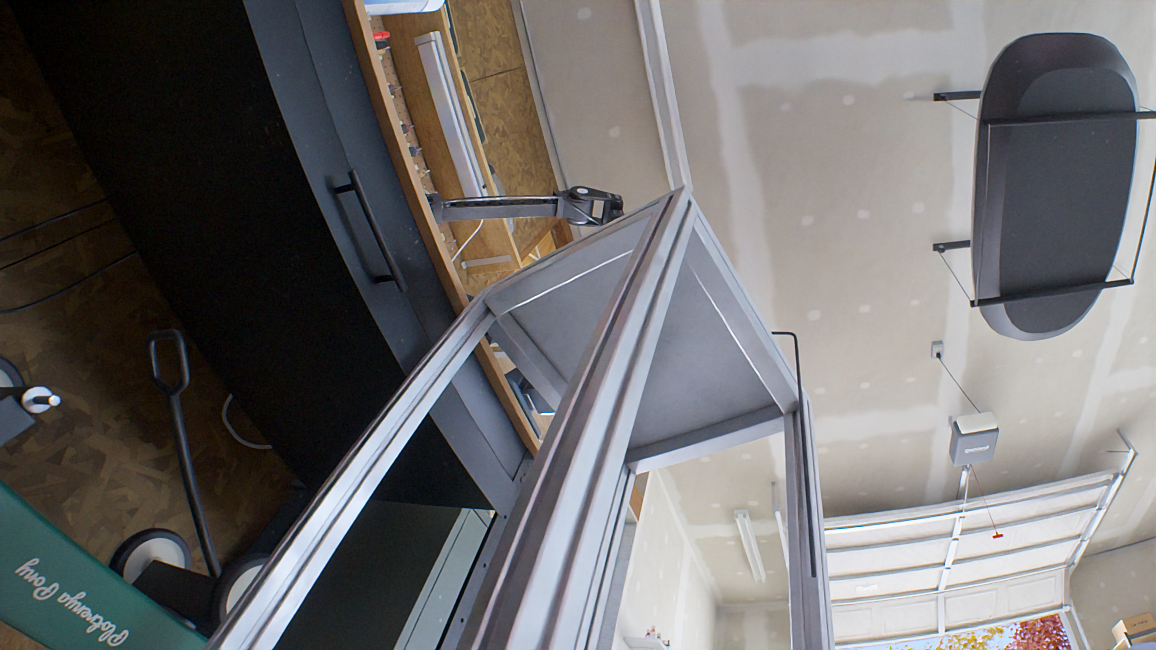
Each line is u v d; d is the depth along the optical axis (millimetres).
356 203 527
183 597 318
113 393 515
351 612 686
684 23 2170
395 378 595
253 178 451
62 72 362
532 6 2105
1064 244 2064
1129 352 3118
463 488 710
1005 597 4189
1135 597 3997
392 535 851
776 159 2490
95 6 332
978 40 2184
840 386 3204
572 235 2689
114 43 356
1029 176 1915
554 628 195
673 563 3601
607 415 314
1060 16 2104
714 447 857
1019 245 2068
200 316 555
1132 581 4156
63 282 456
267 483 787
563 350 803
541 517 233
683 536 4001
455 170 1514
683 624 3542
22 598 165
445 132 1411
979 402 3300
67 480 421
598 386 324
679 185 2509
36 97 414
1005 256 2094
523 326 781
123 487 501
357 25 531
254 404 646
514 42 2131
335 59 511
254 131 423
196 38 367
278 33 400
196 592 325
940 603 4204
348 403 626
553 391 799
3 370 251
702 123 2401
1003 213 1996
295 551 324
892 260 2761
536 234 2273
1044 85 1734
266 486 783
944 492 3800
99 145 415
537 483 260
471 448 701
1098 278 2149
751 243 2713
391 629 665
